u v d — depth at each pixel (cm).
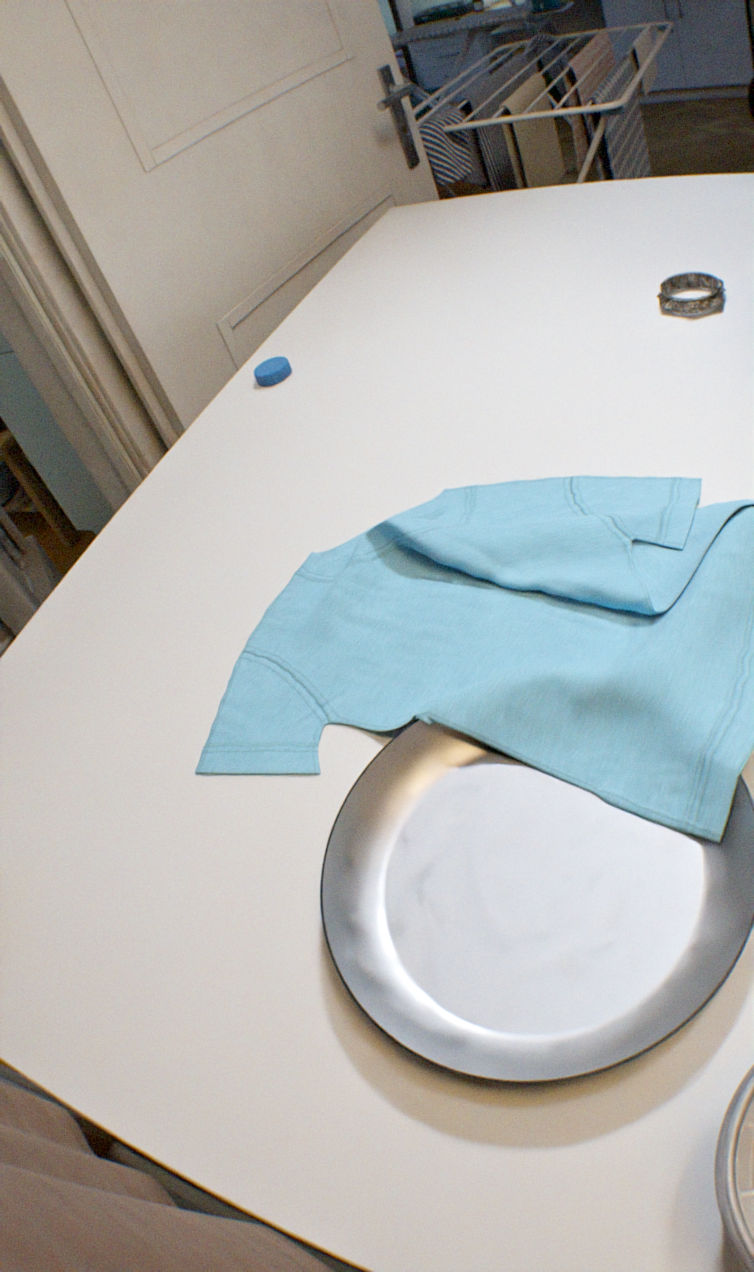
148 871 49.4
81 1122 111.6
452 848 43.6
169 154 98.9
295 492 73.6
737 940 33.0
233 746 54.2
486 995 37.2
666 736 41.9
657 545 53.8
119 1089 39.3
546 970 37.1
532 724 46.0
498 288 90.5
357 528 66.8
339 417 80.6
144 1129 37.3
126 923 47.1
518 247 97.6
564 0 398.2
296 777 51.0
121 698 61.7
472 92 166.4
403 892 42.7
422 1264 29.1
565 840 41.7
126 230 96.9
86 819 54.1
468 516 62.8
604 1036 33.5
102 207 93.2
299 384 88.7
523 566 55.8
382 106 123.9
